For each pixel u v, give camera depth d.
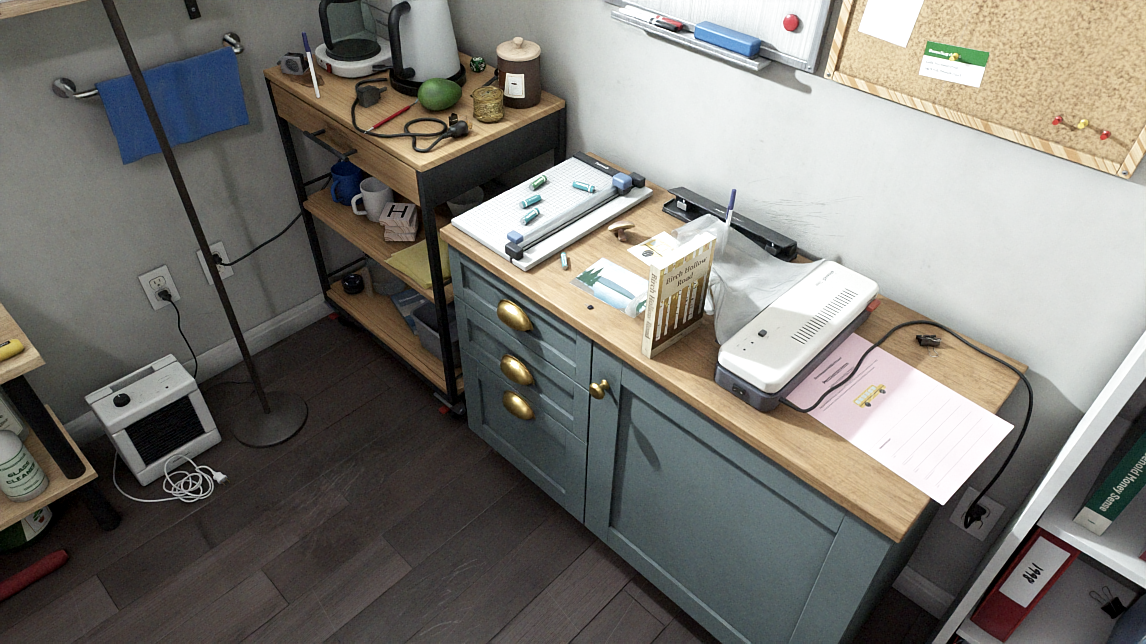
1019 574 1.158
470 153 1.622
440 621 1.691
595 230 1.544
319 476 1.975
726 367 1.187
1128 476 0.965
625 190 1.601
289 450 2.036
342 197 2.058
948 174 1.228
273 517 1.883
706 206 1.522
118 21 1.380
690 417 1.258
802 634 1.329
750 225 1.480
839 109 1.306
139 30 1.676
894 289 1.399
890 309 1.373
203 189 1.951
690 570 1.515
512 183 2.097
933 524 1.606
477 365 1.744
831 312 1.256
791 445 1.137
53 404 1.942
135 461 1.880
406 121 1.670
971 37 1.100
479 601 1.726
